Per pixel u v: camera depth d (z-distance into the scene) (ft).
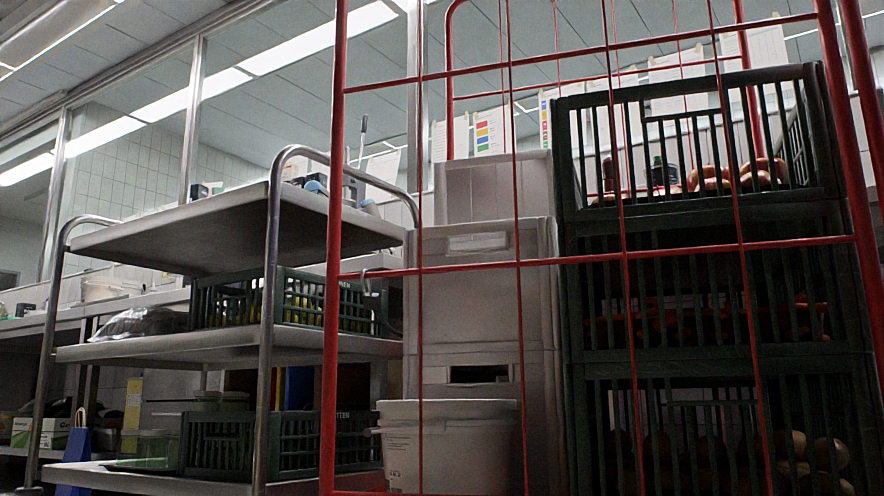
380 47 15.719
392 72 16.901
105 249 6.136
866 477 2.552
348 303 5.123
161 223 5.079
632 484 2.854
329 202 3.407
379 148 21.745
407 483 3.069
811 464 2.619
